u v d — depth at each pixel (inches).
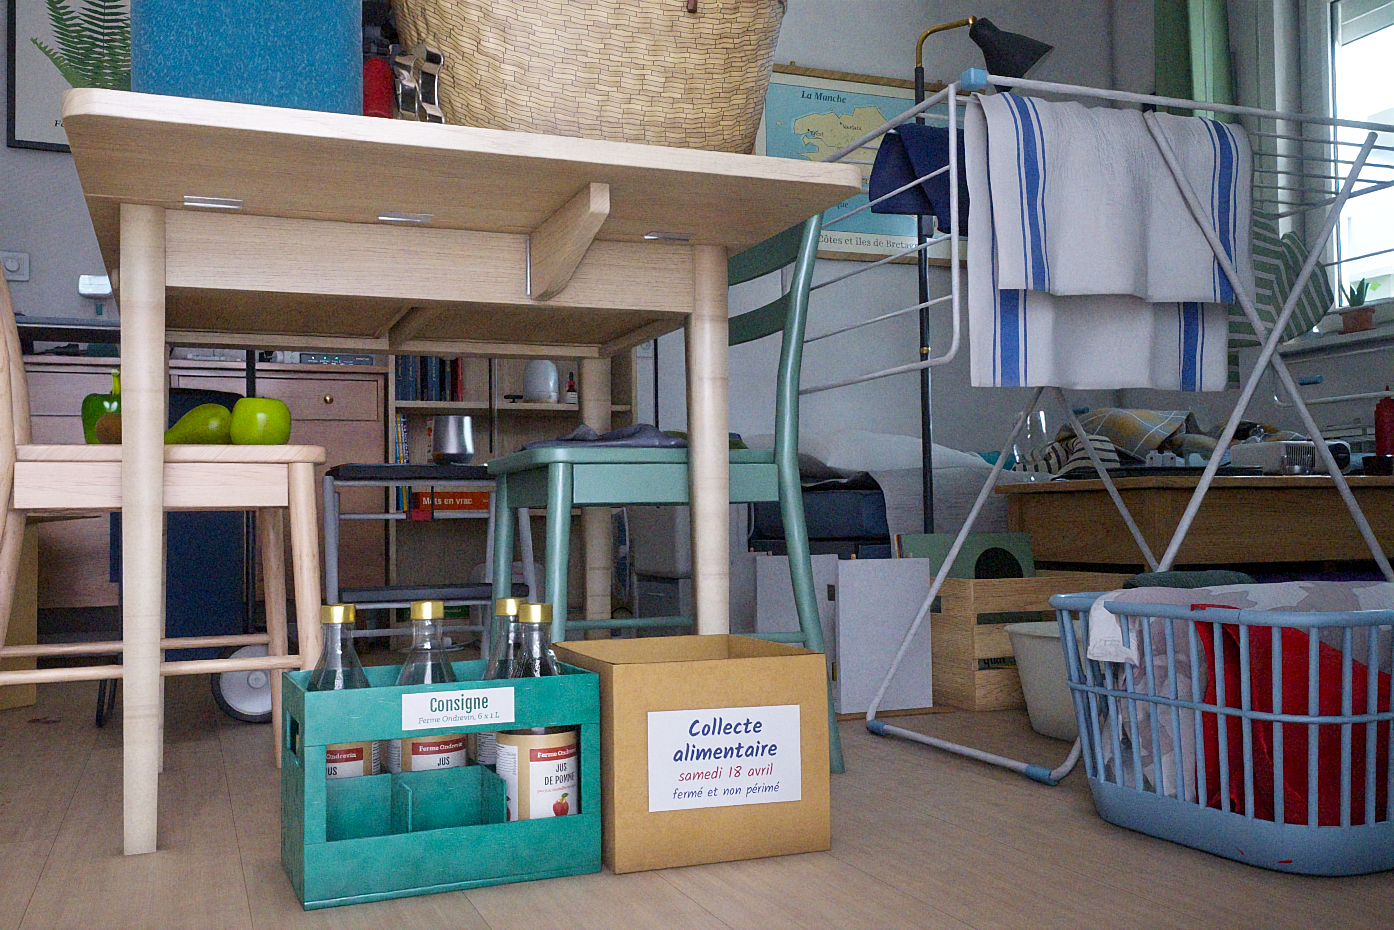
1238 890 48.30
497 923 45.40
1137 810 56.70
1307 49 172.18
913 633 87.11
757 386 177.04
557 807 51.58
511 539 80.24
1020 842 55.64
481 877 49.87
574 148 51.11
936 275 188.27
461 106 53.02
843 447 131.31
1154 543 100.46
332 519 97.70
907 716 91.37
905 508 116.16
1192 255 72.40
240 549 94.69
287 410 66.36
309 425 138.96
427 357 153.49
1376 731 49.43
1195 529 102.17
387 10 91.43
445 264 62.33
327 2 48.04
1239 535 103.75
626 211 59.55
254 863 54.16
